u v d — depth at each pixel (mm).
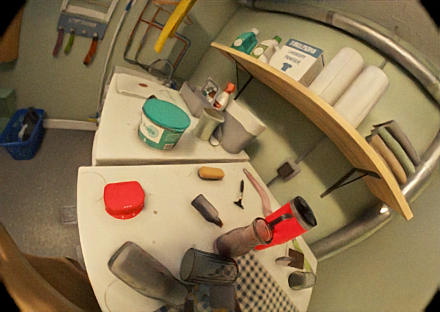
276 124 786
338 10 357
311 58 409
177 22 586
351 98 294
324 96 355
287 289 262
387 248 218
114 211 178
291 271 326
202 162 513
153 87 652
